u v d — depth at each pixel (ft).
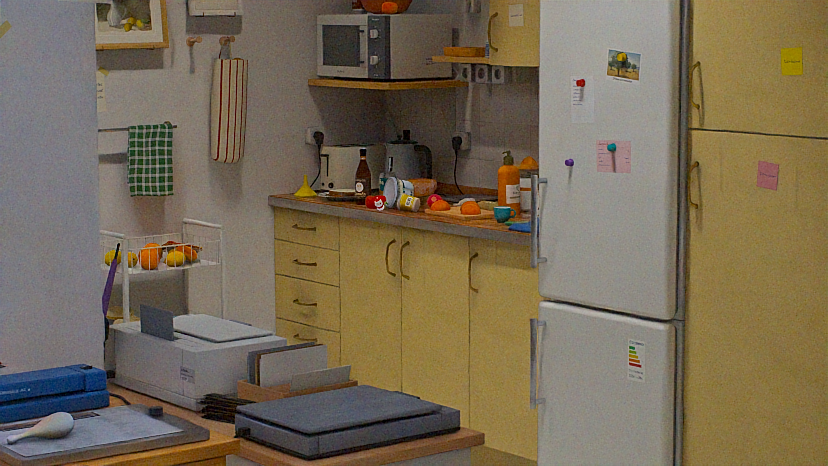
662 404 17.859
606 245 18.290
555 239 18.890
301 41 23.550
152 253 21.387
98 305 12.777
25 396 11.163
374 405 11.794
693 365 17.783
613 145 18.059
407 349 21.491
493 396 20.296
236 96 22.617
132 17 21.845
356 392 12.187
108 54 21.796
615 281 18.230
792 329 16.740
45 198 12.431
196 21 22.523
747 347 17.200
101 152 21.873
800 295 16.629
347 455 11.327
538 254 19.490
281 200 23.204
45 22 12.295
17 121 12.240
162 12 22.091
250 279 23.428
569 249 18.732
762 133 16.963
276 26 23.281
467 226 20.269
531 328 19.013
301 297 23.184
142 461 10.272
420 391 21.359
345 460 11.205
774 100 16.678
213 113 22.583
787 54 16.504
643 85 17.683
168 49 22.312
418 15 22.665
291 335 23.444
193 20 22.494
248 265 23.386
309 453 11.156
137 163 21.977
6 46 12.132
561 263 18.848
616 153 18.060
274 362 12.449
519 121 22.370
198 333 12.972
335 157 23.388
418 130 23.988
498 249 20.011
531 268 19.600
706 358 17.636
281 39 23.351
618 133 18.016
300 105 23.644
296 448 11.250
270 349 12.604
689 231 17.673
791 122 16.540
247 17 22.990
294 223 23.167
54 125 12.417
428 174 23.000
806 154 16.433
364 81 22.842
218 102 22.546
